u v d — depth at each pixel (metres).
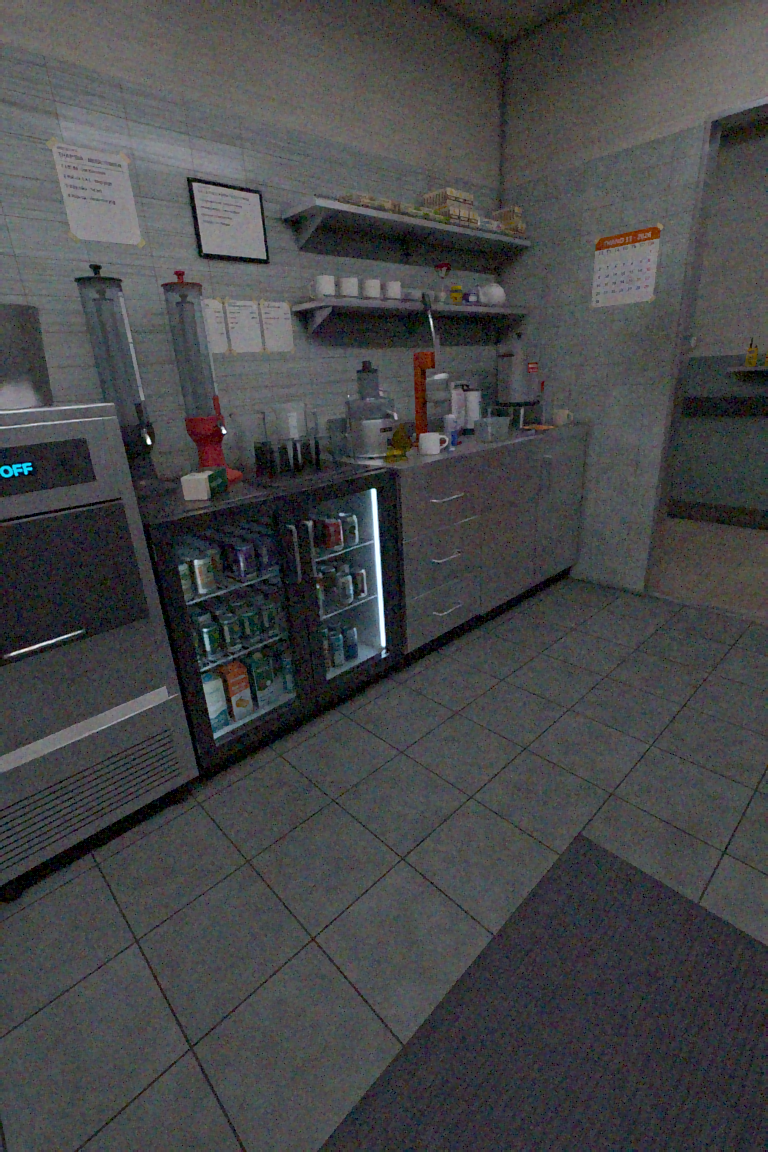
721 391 3.762
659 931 1.201
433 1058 1.004
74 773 1.361
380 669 2.141
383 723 1.973
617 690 2.086
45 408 1.144
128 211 1.675
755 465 3.741
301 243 2.080
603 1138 0.888
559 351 2.839
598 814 1.526
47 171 1.517
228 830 1.546
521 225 2.701
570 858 1.390
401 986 1.130
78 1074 1.017
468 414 2.672
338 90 2.067
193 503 1.553
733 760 1.696
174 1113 0.954
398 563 2.082
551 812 1.542
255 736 1.774
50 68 1.472
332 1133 0.918
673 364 2.466
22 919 1.321
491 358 3.084
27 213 1.507
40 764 1.299
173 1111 0.957
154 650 1.436
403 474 1.932
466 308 2.526
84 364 1.686
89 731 1.364
